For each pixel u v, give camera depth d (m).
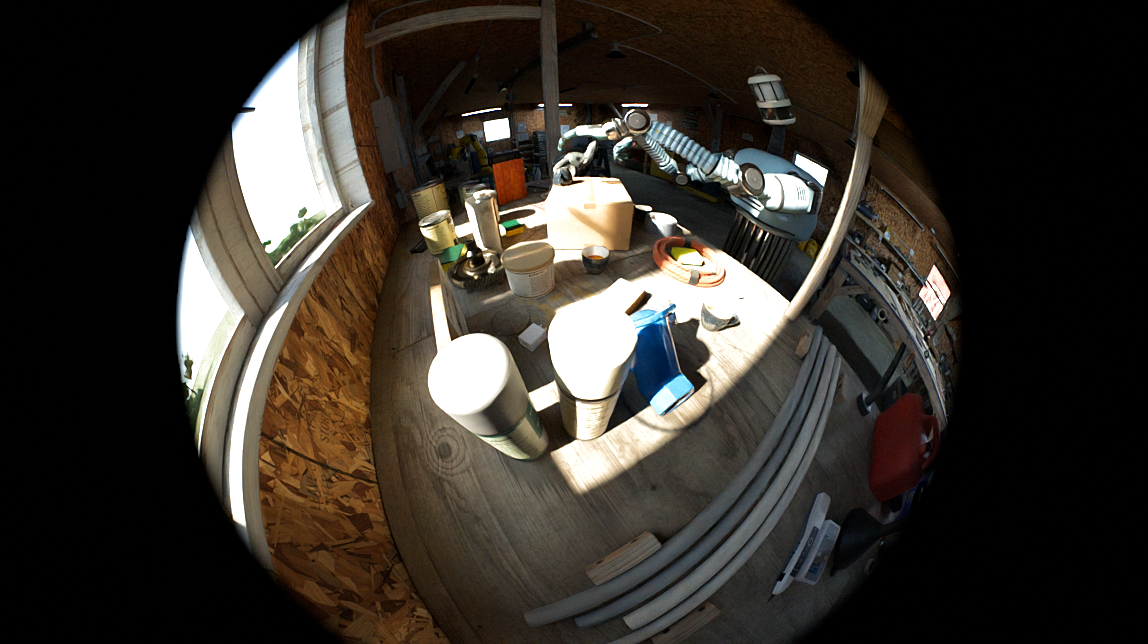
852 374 0.275
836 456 0.173
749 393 0.309
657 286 0.502
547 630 0.093
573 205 0.516
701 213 3.598
